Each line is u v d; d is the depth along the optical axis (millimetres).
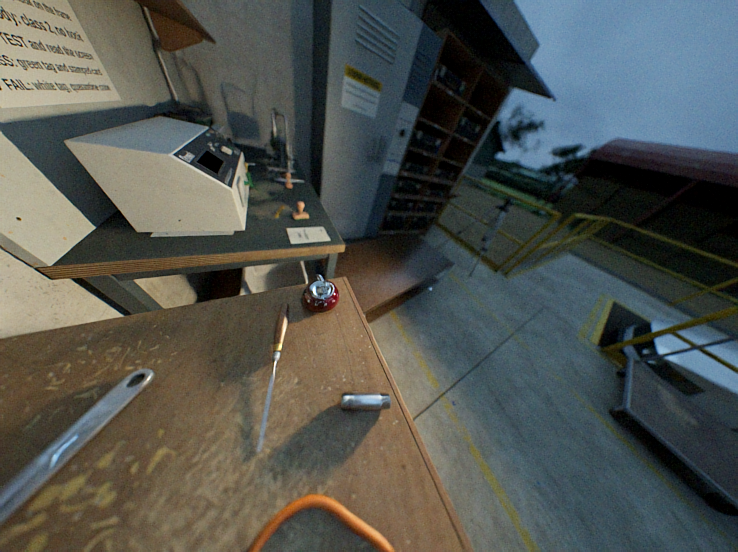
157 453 182
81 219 389
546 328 1874
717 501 977
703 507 985
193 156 437
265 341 292
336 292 370
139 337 252
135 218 417
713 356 1322
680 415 1225
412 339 1327
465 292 1990
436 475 224
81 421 180
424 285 1642
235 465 189
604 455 1057
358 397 249
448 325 1533
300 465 201
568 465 969
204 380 235
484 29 1298
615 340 2277
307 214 712
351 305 397
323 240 633
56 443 166
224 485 178
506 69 1758
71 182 379
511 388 1233
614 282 3754
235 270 1162
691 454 1024
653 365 1836
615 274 4055
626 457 1082
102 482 163
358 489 199
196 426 203
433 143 1785
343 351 313
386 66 1130
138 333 255
